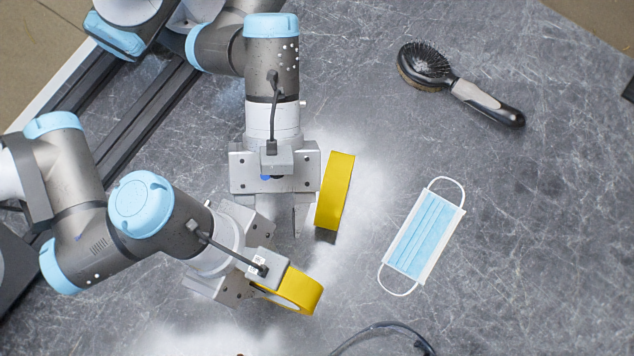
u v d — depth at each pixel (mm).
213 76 1224
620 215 1140
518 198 1152
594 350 1080
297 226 926
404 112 1199
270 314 1105
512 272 1117
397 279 1117
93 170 795
